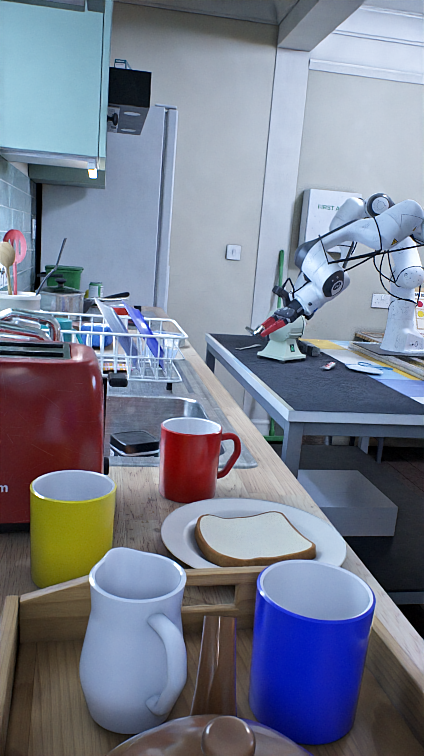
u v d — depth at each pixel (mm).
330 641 390
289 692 403
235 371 2466
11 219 2190
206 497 803
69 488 626
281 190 3749
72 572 568
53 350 716
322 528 712
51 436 660
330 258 1967
